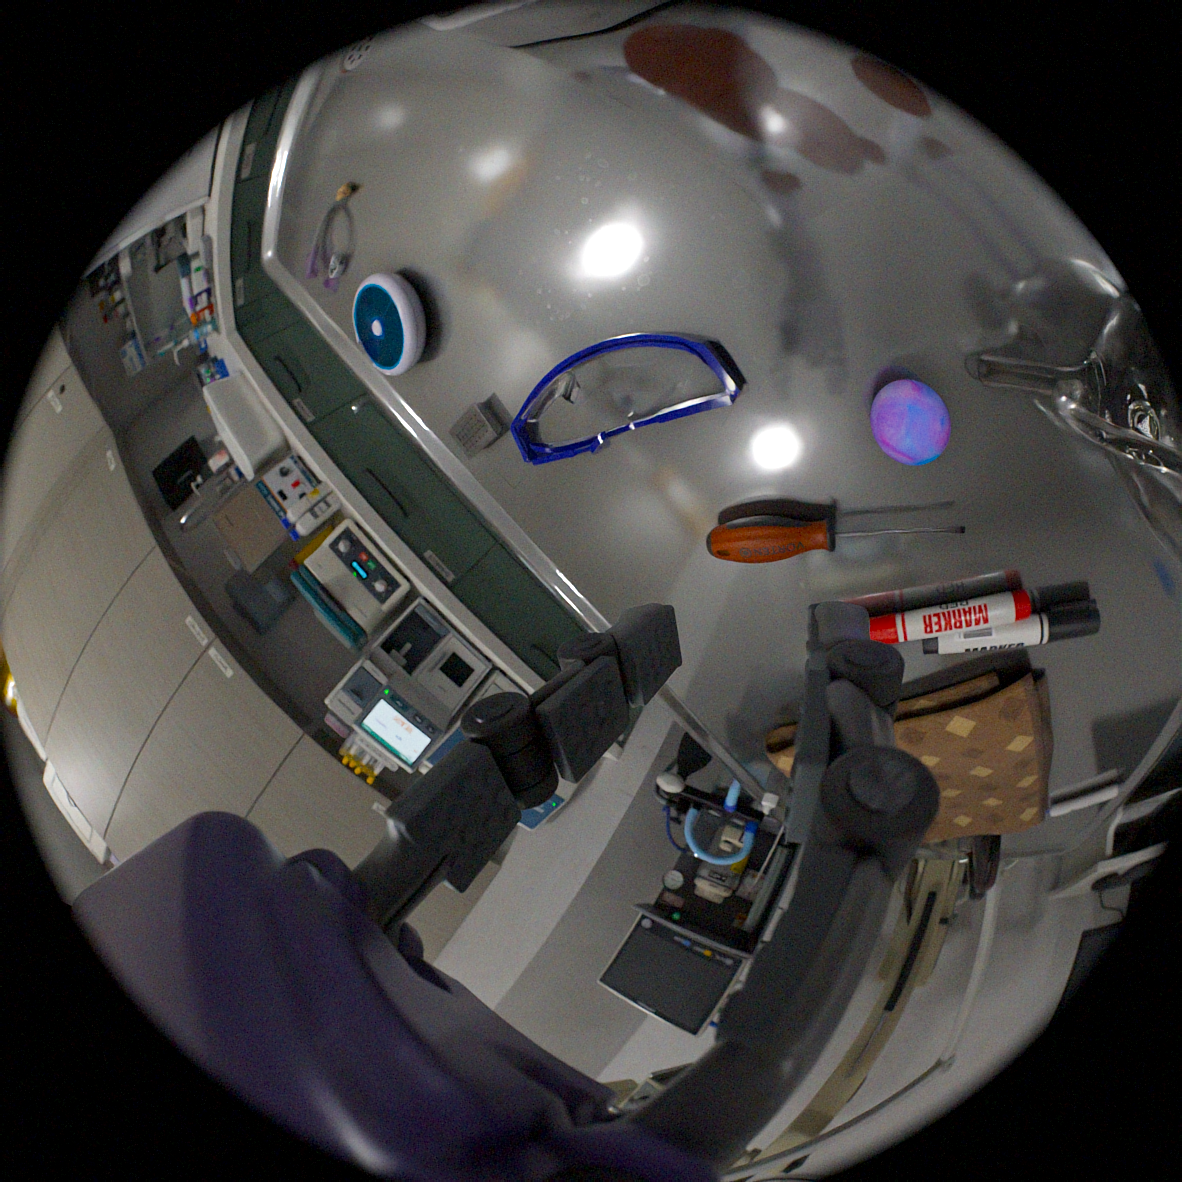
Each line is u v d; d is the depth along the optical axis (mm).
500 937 784
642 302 133
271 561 727
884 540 154
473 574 999
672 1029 704
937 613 146
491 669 1123
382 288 155
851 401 119
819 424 136
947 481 112
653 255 112
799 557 195
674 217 93
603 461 221
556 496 268
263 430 658
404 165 86
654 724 1179
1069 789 118
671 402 169
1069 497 63
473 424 236
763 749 394
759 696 319
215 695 632
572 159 79
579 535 288
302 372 716
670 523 231
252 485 661
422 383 242
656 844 995
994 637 123
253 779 654
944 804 235
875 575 171
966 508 112
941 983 294
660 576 274
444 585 924
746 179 66
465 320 180
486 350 193
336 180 89
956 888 397
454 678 948
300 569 735
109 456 334
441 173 93
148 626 494
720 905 715
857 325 93
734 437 165
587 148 73
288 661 1042
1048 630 93
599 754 65
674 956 573
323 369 760
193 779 513
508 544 336
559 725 56
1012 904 300
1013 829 163
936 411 79
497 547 1060
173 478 728
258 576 705
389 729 783
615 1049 677
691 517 219
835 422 130
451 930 878
